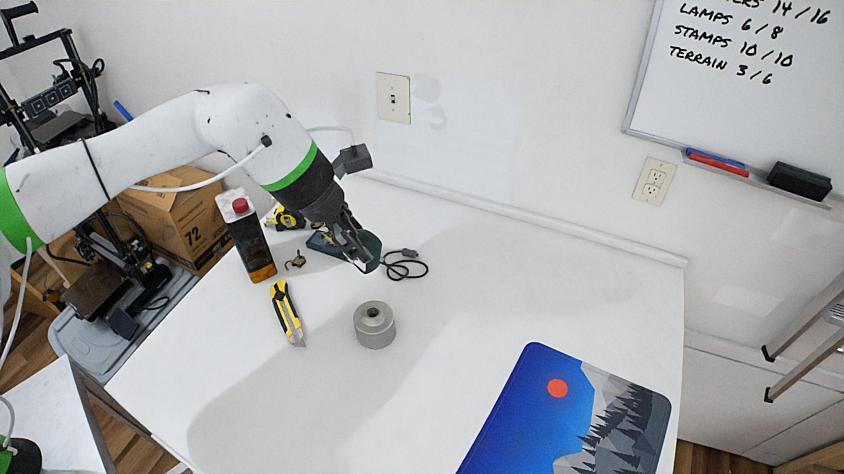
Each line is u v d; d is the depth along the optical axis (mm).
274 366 744
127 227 1704
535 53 771
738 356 990
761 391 1028
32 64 1806
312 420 667
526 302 852
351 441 641
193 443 618
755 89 598
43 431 620
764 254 790
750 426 1151
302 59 1023
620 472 577
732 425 1189
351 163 603
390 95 980
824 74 521
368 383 722
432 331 805
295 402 691
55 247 1365
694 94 664
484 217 1051
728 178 736
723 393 1109
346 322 821
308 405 688
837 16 467
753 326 923
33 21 1507
